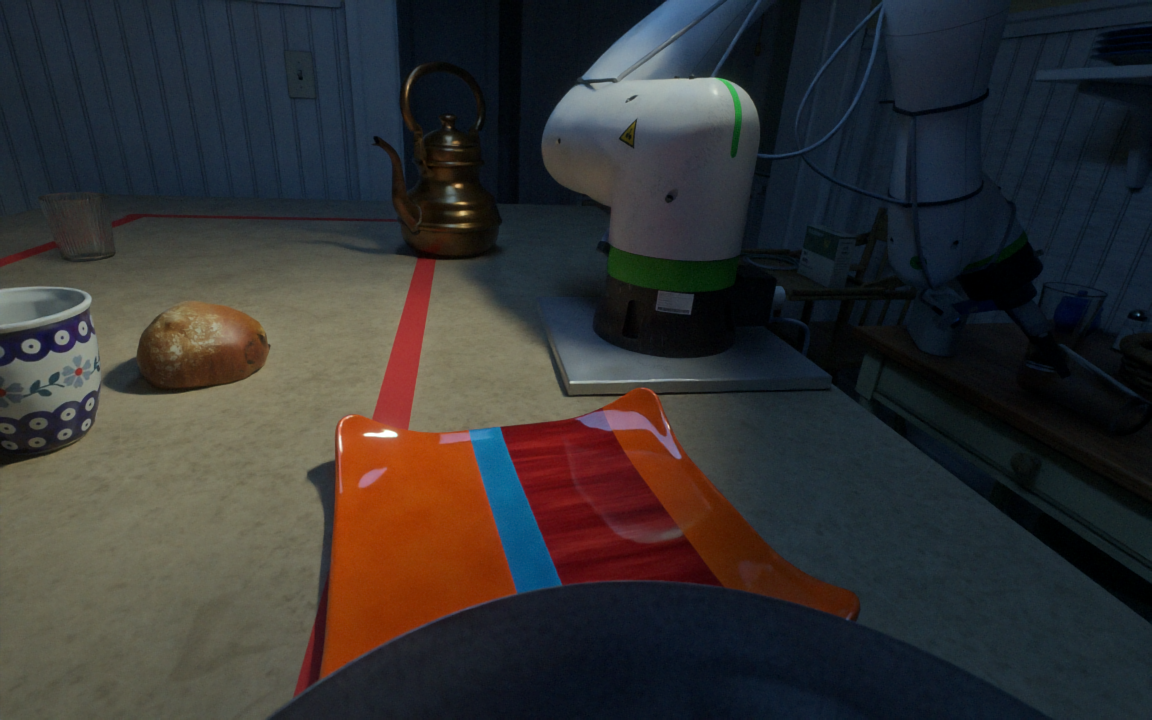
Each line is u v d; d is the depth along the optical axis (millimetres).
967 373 1034
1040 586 330
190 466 398
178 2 1467
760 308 625
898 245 797
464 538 335
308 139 1640
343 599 285
